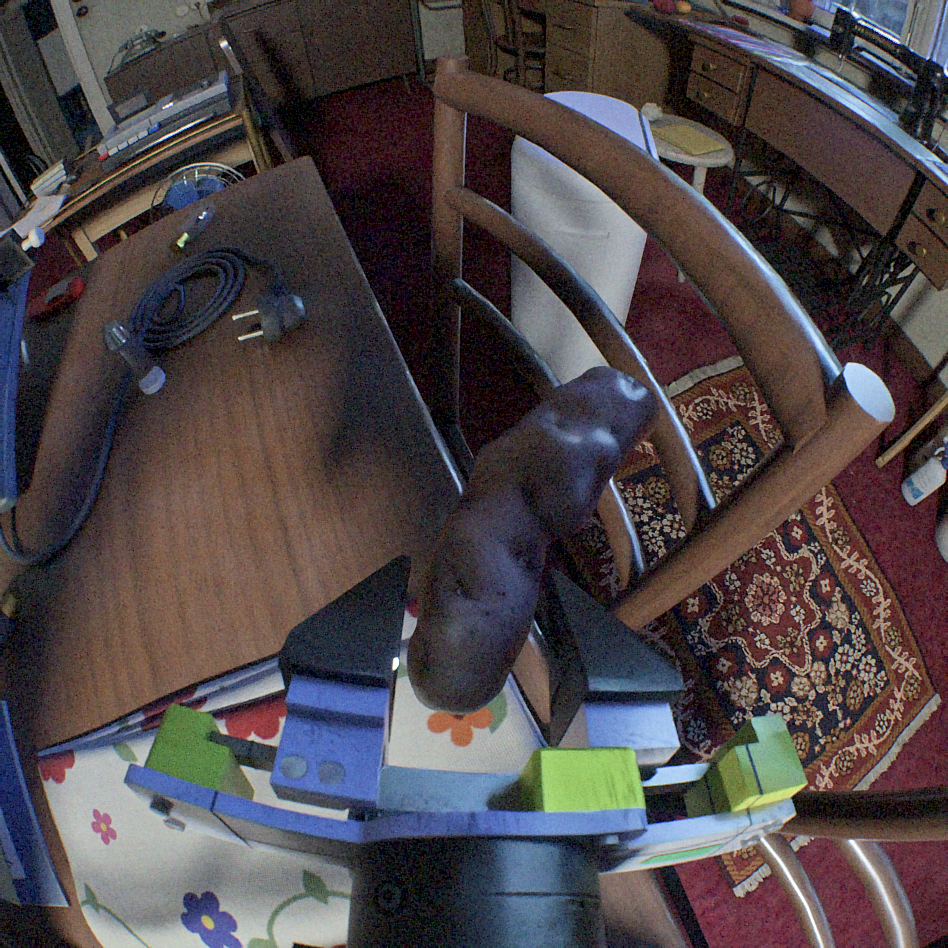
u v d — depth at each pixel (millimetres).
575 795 82
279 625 221
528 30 1660
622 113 788
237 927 131
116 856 152
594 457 150
